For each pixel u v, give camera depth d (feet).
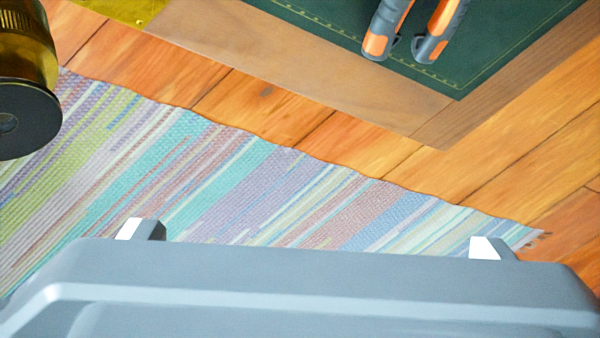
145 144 7.007
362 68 2.838
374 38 2.618
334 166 7.826
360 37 2.731
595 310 0.605
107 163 7.062
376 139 7.704
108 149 6.946
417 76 2.927
